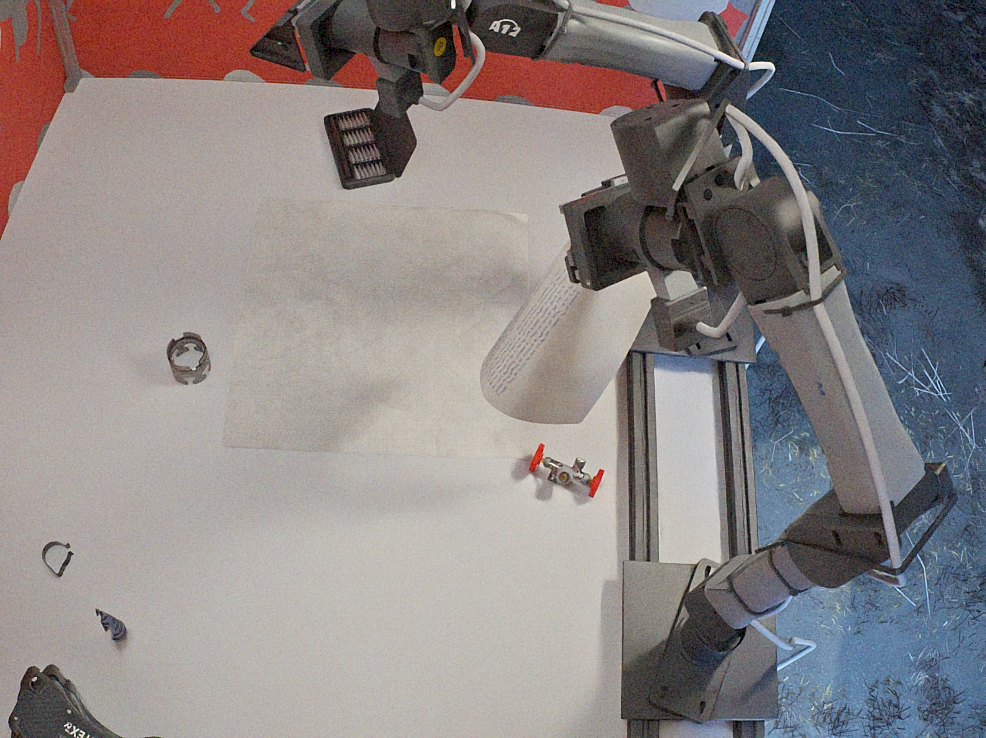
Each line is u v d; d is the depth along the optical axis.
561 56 0.819
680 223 0.662
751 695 1.014
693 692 1.001
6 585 1.006
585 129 1.456
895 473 0.624
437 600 1.071
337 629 1.040
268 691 0.995
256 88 1.430
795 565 0.747
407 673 1.025
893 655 1.999
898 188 2.734
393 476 1.139
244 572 1.059
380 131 1.396
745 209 0.600
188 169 1.335
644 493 1.137
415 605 1.065
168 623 1.016
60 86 1.370
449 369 1.218
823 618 2.030
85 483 1.084
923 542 0.623
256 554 1.071
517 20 0.784
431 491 1.135
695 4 1.263
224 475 1.114
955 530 2.174
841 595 2.062
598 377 1.000
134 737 0.946
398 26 0.758
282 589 1.055
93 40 1.343
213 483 1.107
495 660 1.043
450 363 1.223
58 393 1.137
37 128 1.312
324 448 1.146
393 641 1.041
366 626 1.046
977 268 2.618
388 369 1.208
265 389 1.175
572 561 1.112
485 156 1.404
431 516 1.120
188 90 1.416
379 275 1.277
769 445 2.234
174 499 1.090
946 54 3.161
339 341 1.220
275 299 1.240
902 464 0.628
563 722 1.016
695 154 0.628
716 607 0.901
